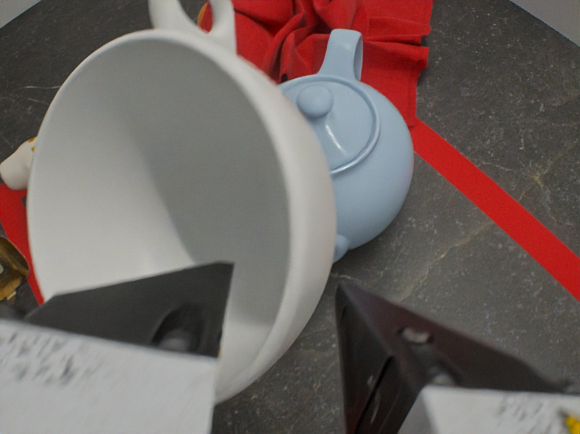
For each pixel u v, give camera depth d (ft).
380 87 1.541
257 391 1.177
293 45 1.496
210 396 0.184
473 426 0.195
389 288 1.254
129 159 0.539
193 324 0.267
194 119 0.519
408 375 0.235
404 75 1.536
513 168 1.365
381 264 1.287
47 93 1.755
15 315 0.212
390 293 1.248
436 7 1.703
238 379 0.342
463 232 1.297
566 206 1.290
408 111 1.490
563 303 1.171
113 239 0.545
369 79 1.540
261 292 0.508
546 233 1.262
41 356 0.181
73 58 1.825
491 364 0.270
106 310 0.246
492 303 1.199
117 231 0.549
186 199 0.566
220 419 1.155
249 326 0.487
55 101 0.430
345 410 0.328
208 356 0.216
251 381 0.344
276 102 0.330
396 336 0.296
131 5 1.929
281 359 1.206
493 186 1.347
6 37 1.974
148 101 0.494
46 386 0.168
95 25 1.902
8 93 1.793
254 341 0.457
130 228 0.558
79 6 1.986
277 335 0.324
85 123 0.477
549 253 1.236
